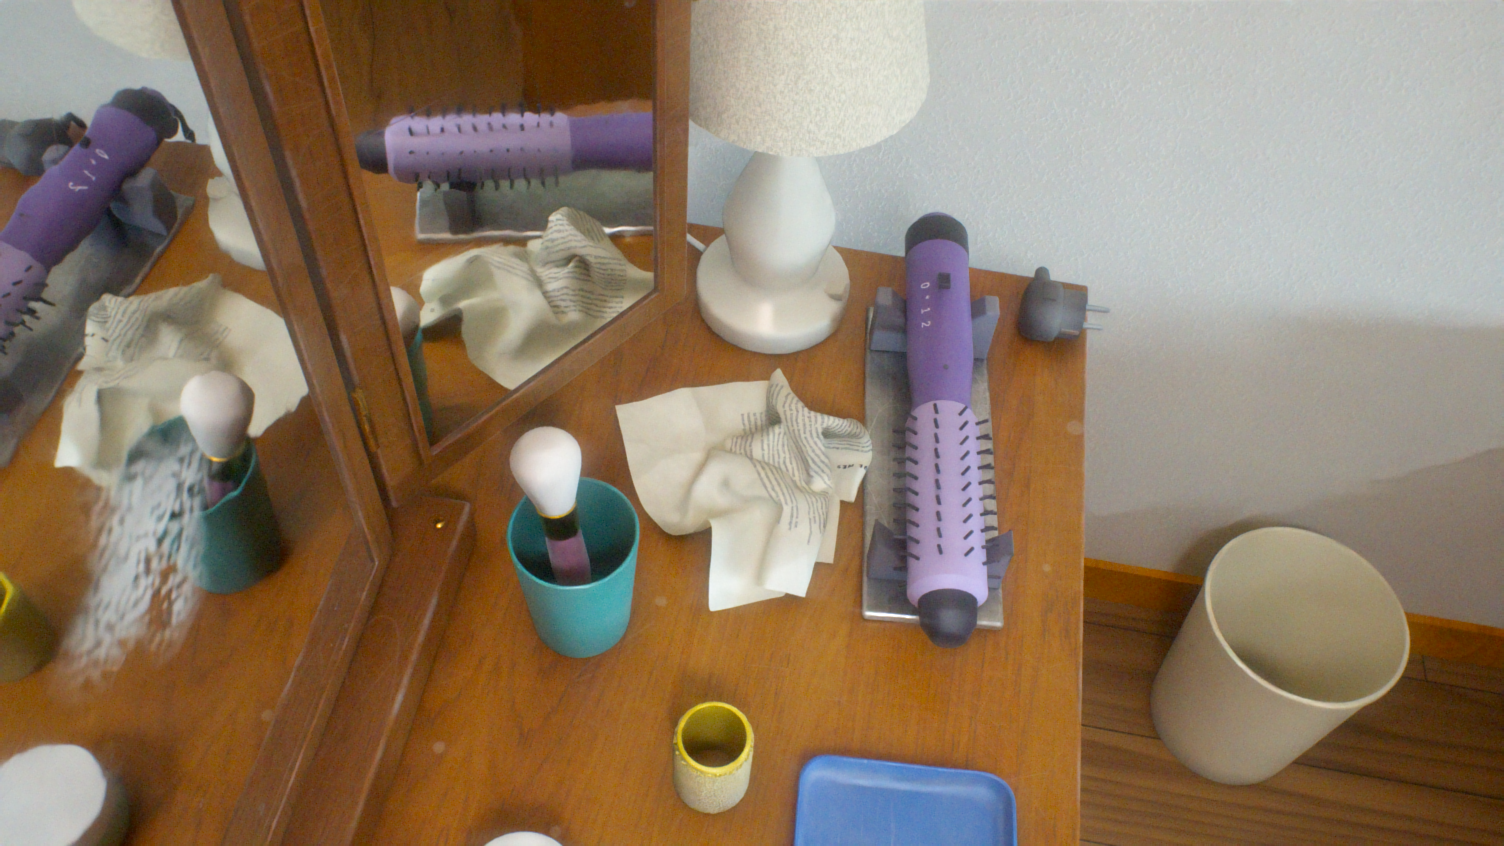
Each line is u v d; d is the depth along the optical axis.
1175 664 1.529
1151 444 1.470
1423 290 1.225
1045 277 0.976
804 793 0.752
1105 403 1.427
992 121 1.153
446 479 0.874
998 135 1.164
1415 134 1.091
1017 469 0.904
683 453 0.896
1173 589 1.674
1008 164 1.188
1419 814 1.570
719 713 0.729
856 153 1.207
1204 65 1.073
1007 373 0.955
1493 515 1.469
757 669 0.804
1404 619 1.416
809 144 0.759
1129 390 1.404
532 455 0.707
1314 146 1.118
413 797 0.745
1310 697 1.591
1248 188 1.164
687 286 0.988
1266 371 1.346
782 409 0.860
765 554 0.824
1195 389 1.385
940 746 0.780
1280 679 1.644
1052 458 0.911
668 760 0.766
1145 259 1.251
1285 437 1.423
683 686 0.794
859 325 0.974
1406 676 1.679
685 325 0.965
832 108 0.747
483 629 0.810
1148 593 1.692
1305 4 1.015
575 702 0.784
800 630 0.821
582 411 0.913
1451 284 1.213
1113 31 1.062
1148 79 1.092
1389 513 1.497
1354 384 1.339
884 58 0.743
